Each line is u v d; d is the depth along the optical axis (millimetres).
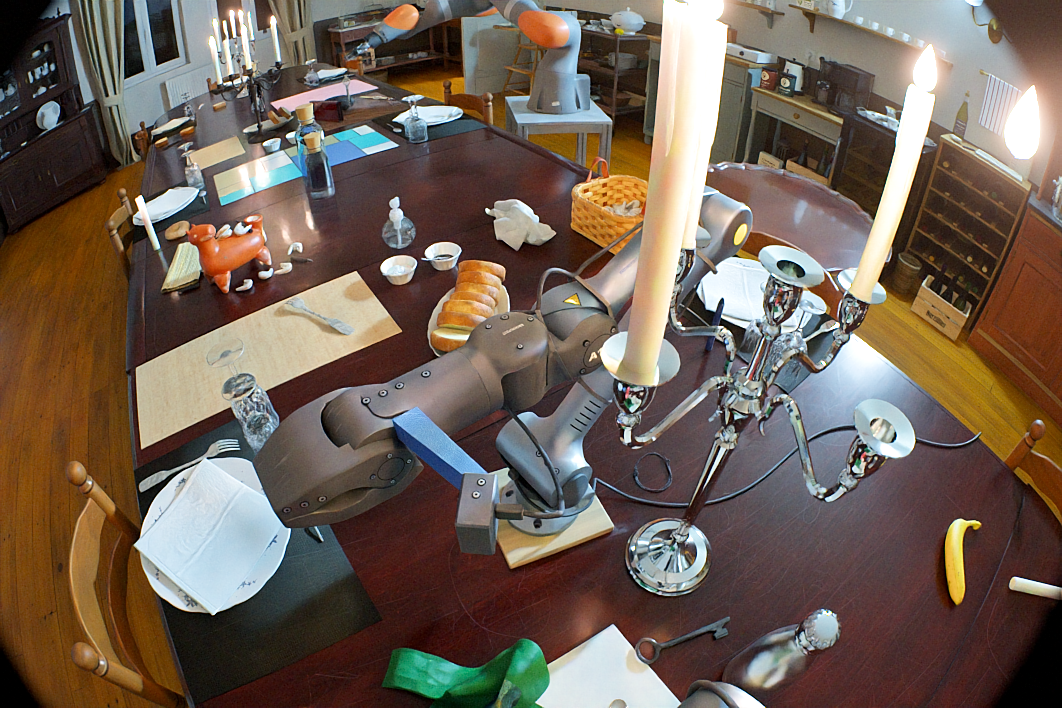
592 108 2077
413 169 1571
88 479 640
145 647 1124
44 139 3367
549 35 1756
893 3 1877
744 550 652
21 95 2938
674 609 598
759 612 581
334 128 1972
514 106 2092
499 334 462
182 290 1122
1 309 2532
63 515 1420
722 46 326
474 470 358
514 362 445
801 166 2779
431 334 906
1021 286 1683
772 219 1428
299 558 648
